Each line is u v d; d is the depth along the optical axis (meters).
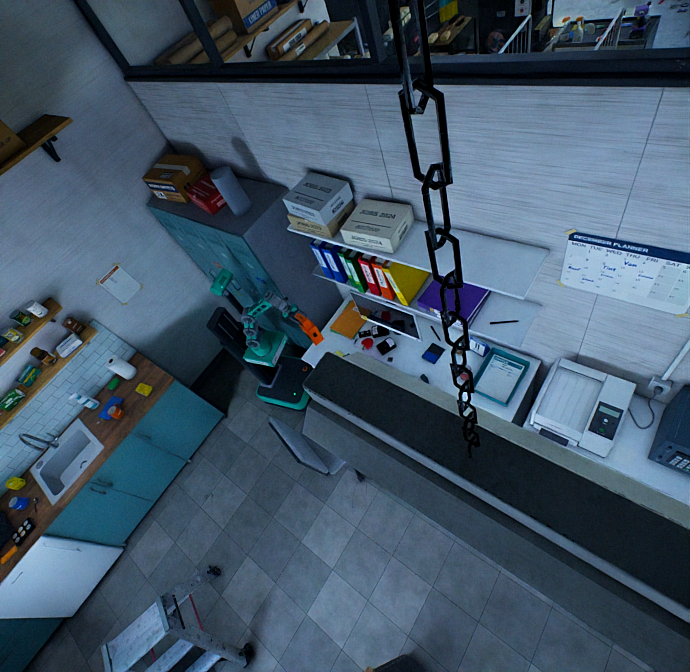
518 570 0.387
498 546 0.396
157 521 3.588
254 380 4.162
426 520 2.942
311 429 0.534
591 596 0.350
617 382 2.145
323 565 2.980
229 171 2.488
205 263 3.578
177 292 3.749
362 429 0.491
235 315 4.409
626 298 1.800
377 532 2.996
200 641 2.482
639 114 1.221
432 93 0.117
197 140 2.940
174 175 2.902
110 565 3.421
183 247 3.582
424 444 0.414
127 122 2.952
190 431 3.660
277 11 3.202
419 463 0.448
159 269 3.533
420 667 2.451
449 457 0.399
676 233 1.442
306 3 3.800
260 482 3.503
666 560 0.308
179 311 3.835
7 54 2.345
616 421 2.040
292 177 2.599
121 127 2.933
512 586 2.578
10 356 2.676
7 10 2.286
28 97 2.480
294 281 3.101
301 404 3.573
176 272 3.672
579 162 1.442
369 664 2.573
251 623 2.907
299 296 3.208
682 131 1.192
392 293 2.459
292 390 3.640
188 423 3.609
